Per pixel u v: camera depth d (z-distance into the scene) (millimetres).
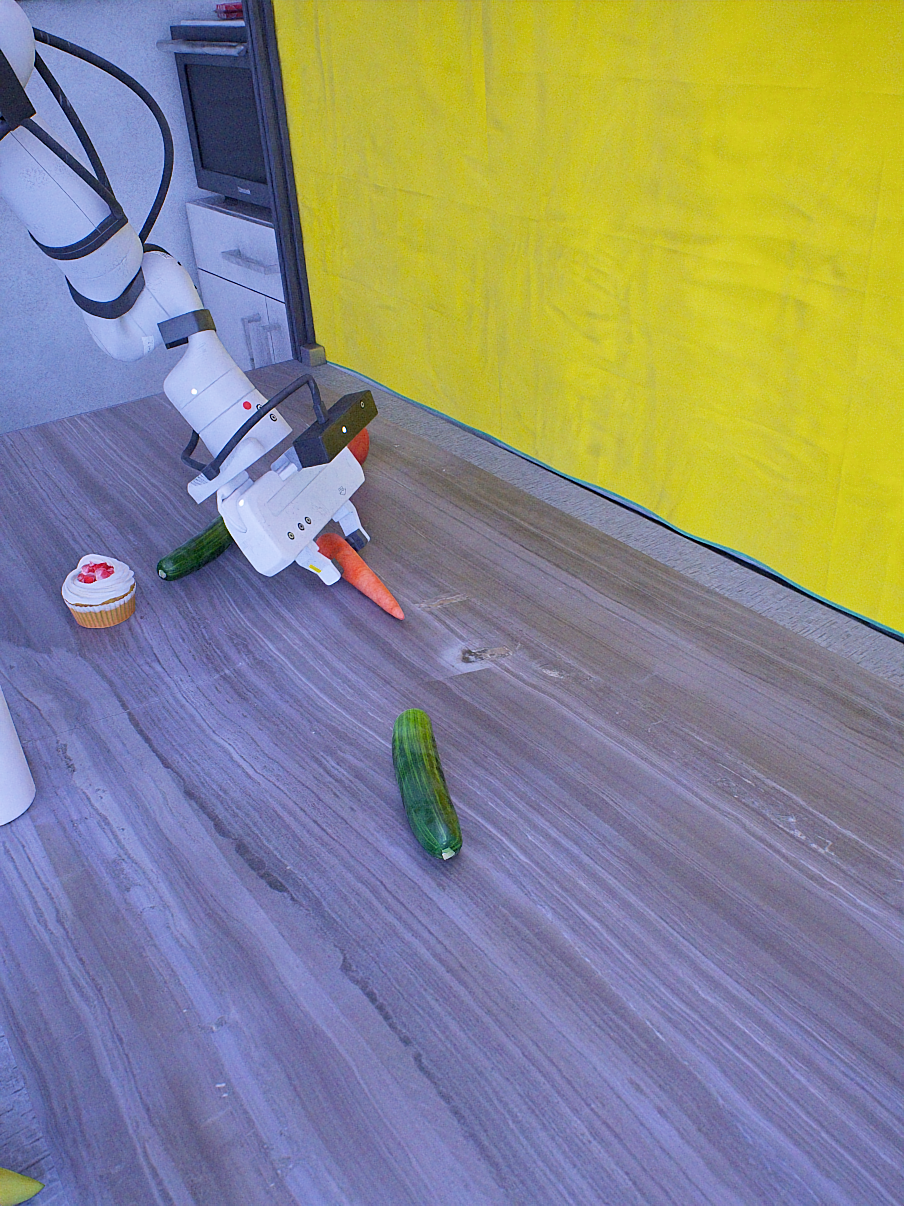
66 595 1012
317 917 697
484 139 1173
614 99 999
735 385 994
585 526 1140
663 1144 551
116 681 947
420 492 1239
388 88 1292
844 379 886
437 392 1436
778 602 989
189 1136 572
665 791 778
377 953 669
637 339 1084
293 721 879
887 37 761
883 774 779
